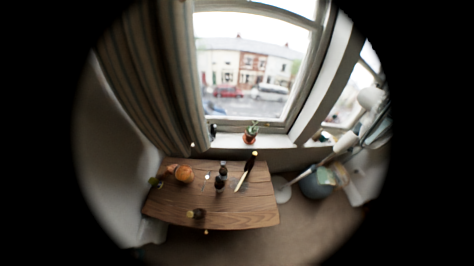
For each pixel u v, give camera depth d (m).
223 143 0.670
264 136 0.748
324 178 0.654
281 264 0.335
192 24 0.159
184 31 0.153
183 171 0.490
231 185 0.546
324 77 0.364
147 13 0.094
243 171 0.628
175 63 0.191
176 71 0.205
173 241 0.465
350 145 0.268
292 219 0.645
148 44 0.139
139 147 0.454
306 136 0.630
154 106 0.246
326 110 0.454
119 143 0.314
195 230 0.580
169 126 0.310
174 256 0.365
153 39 0.148
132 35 0.103
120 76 0.164
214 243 0.510
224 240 0.536
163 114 0.271
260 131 0.765
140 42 0.123
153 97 0.224
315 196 0.664
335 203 0.659
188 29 0.158
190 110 0.311
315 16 0.231
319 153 0.860
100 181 0.185
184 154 0.444
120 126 0.321
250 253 0.446
